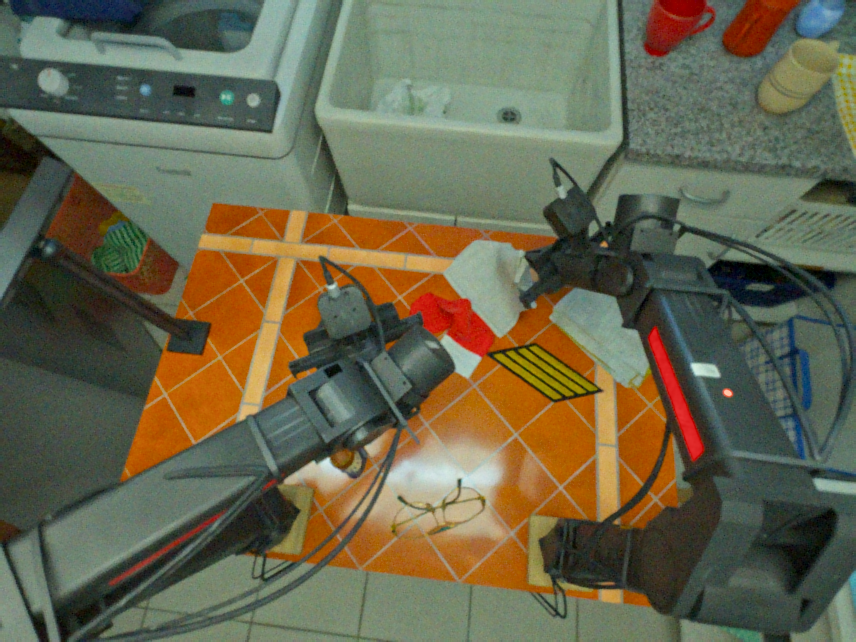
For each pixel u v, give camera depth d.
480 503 0.665
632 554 0.363
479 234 0.825
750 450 0.266
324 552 0.641
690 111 0.863
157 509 0.282
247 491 0.295
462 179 0.994
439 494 0.669
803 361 1.102
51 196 0.447
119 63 0.810
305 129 0.937
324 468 0.681
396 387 0.409
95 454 1.162
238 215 0.837
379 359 0.417
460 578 0.630
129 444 1.242
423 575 0.632
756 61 0.910
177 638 1.300
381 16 1.126
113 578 0.265
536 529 0.637
